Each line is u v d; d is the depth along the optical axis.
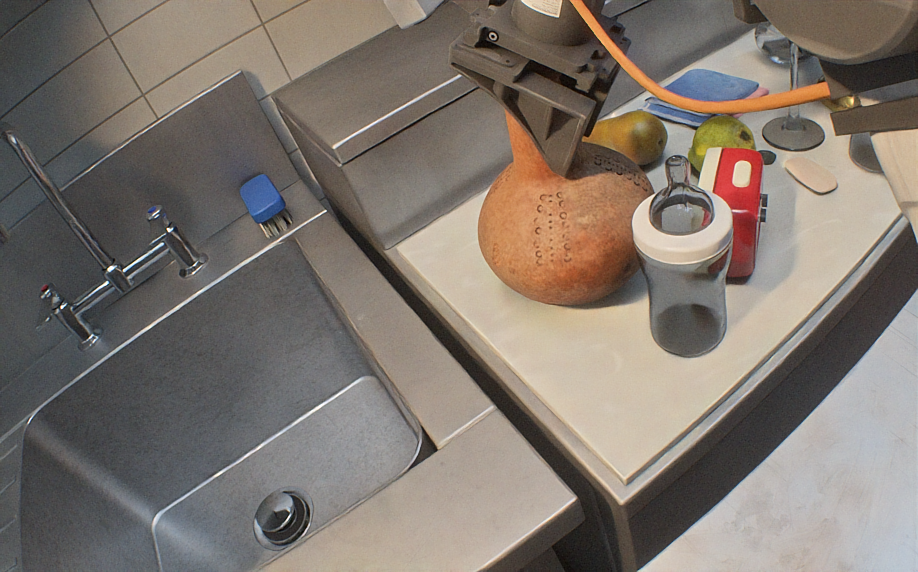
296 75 0.822
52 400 0.692
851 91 0.085
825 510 0.286
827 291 0.435
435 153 0.661
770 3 0.082
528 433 0.545
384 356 0.549
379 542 0.409
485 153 0.696
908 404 0.306
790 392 0.474
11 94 0.610
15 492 0.579
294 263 0.793
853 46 0.064
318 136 0.631
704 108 0.230
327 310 0.851
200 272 0.785
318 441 0.886
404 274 0.652
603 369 0.460
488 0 0.360
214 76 0.761
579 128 0.358
